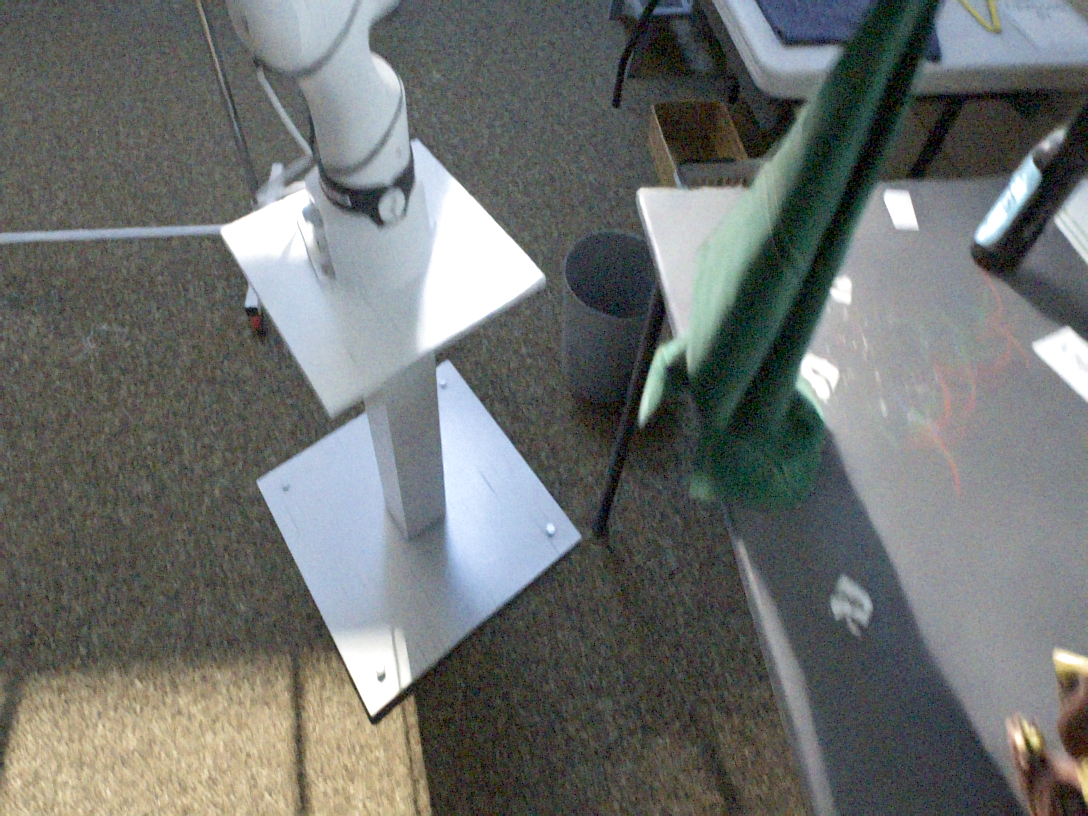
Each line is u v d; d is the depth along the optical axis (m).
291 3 0.562
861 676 0.520
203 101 2.257
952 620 0.546
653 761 1.158
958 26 1.109
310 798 1.116
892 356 0.704
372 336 0.824
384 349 0.813
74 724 1.172
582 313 1.394
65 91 2.273
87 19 2.548
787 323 0.518
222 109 2.233
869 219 0.828
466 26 2.578
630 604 1.314
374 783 1.131
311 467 1.458
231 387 1.590
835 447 0.639
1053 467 0.631
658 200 0.840
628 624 1.291
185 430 1.519
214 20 2.564
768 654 0.532
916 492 0.613
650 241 0.804
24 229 1.883
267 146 2.124
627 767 1.152
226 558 1.350
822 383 0.681
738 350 0.525
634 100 2.315
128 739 1.160
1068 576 0.570
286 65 0.607
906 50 0.393
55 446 1.488
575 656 1.255
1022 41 1.085
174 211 1.940
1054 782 0.456
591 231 1.929
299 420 1.541
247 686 1.213
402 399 1.054
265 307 0.849
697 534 1.401
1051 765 0.461
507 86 2.348
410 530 1.337
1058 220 0.830
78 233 1.704
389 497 1.336
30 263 1.808
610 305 1.643
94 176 2.021
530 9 2.665
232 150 2.108
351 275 0.851
